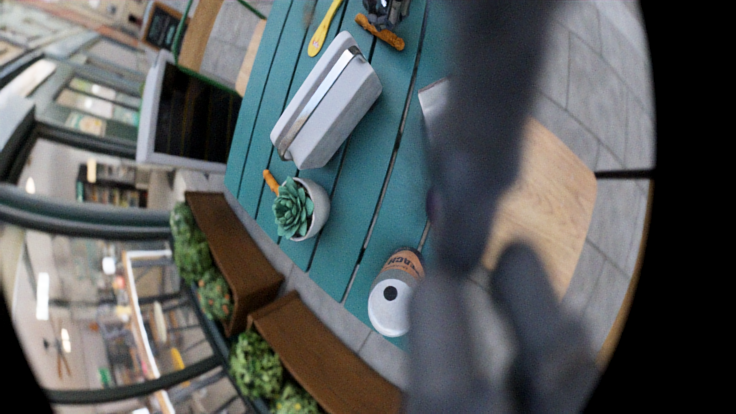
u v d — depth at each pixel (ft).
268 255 4.494
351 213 1.117
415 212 0.930
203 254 3.517
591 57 1.132
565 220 0.805
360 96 0.909
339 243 1.130
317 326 3.326
